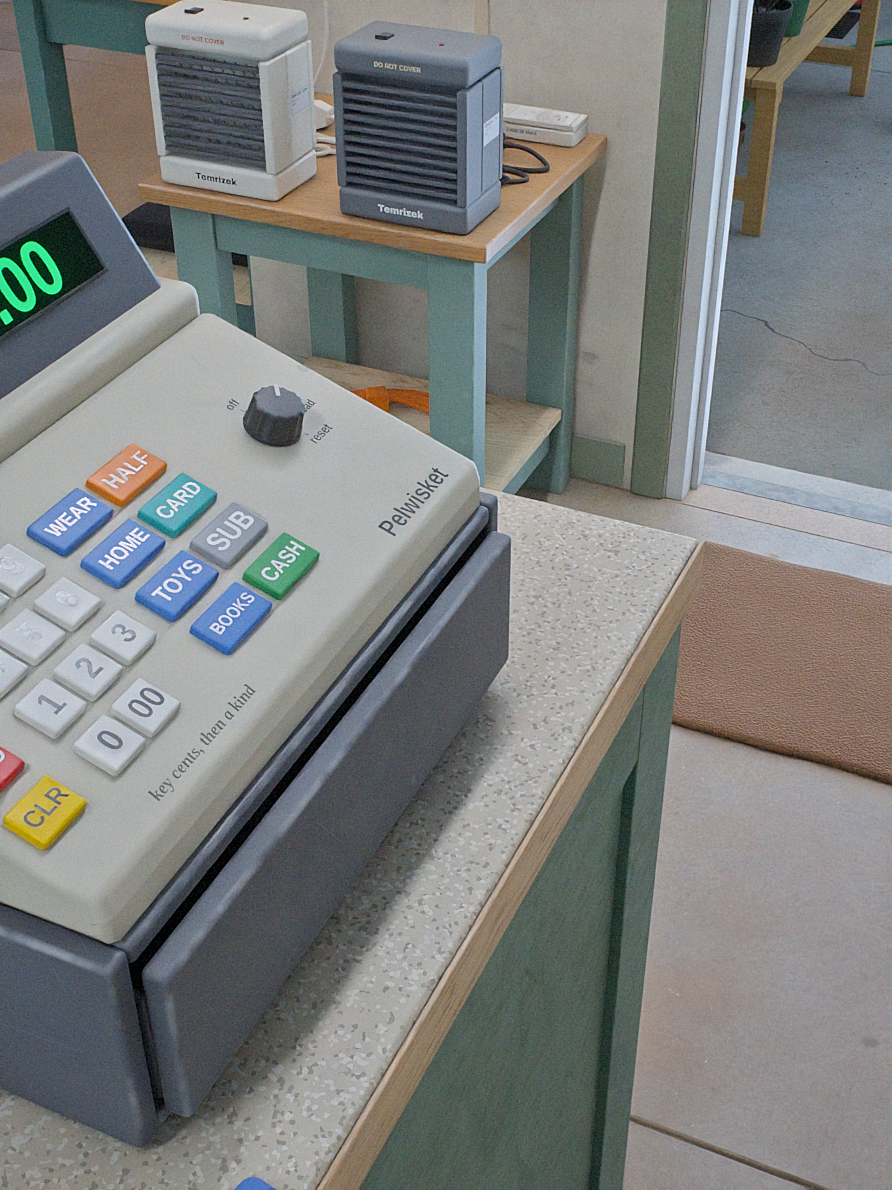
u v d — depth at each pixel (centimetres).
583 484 270.4
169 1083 56.5
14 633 57.7
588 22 227.6
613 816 93.1
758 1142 163.7
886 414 290.1
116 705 56.8
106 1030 53.7
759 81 337.3
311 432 71.9
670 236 238.8
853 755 211.4
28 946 52.9
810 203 374.1
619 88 231.0
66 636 58.9
